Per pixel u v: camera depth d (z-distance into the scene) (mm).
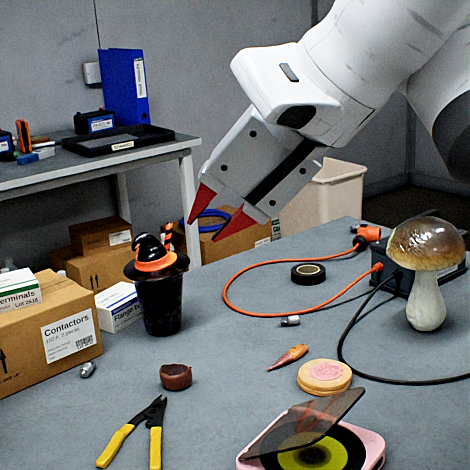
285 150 585
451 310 1130
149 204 3289
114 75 2828
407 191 4354
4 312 977
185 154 2577
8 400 960
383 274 1208
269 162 594
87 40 2890
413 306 1054
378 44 496
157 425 873
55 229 3014
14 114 2774
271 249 1442
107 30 2935
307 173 594
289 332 1096
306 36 539
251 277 1311
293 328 1107
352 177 3030
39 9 2731
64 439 867
